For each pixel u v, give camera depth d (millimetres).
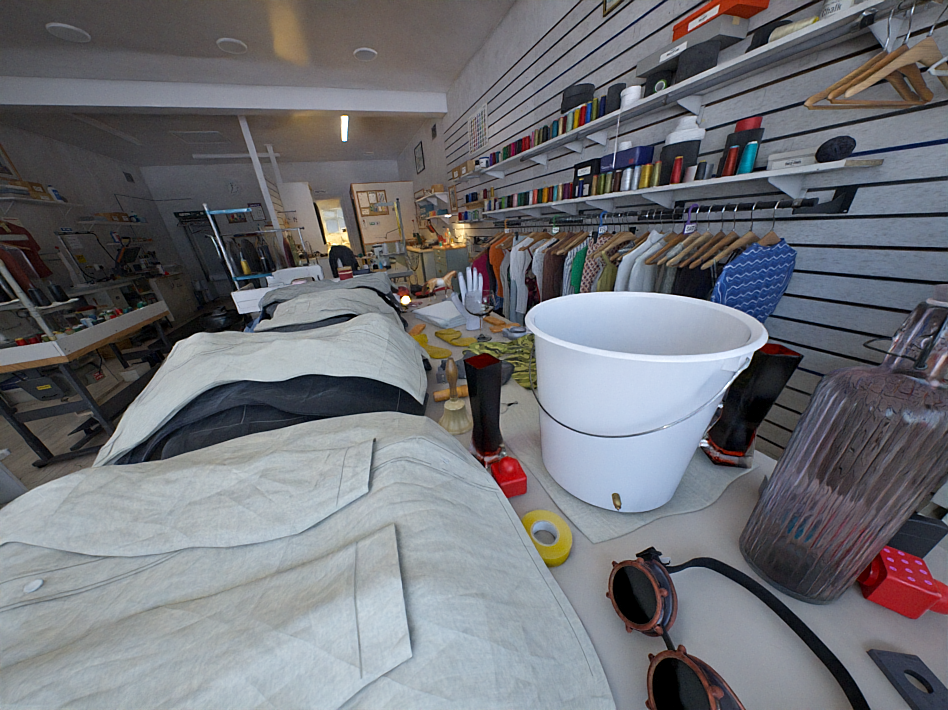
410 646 181
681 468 388
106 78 2896
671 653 252
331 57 2913
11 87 2733
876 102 812
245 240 4036
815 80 1058
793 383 1303
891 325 1023
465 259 4468
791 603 315
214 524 281
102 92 2934
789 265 1177
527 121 2557
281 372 580
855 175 1023
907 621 294
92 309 3633
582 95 1824
